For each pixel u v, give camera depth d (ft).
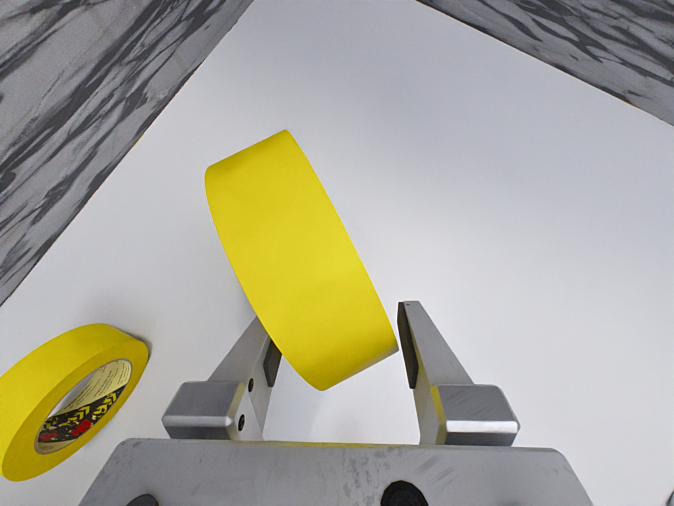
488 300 1.060
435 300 1.059
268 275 0.273
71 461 0.951
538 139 1.189
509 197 1.139
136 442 0.191
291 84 1.234
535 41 1.211
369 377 1.006
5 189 0.875
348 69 1.250
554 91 1.234
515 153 1.176
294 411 0.984
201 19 1.143
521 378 1.008
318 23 1.296
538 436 0.972
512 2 1.138
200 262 1.082
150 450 0.187
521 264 1.087
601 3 1.005
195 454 0.184
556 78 1.246
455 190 1.143
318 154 1.171
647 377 1.011
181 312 1.046
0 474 0.645
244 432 0.242
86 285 1.064
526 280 1.075
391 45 1.275
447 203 1.133
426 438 0.252
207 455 0.183
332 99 1.221
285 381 1.002
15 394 0.643
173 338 1.029
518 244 1.102
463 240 1.104
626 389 1.003
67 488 0.936
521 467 0.171
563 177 1.156
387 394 0.996
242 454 0.183
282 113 1.207
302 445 0.187
